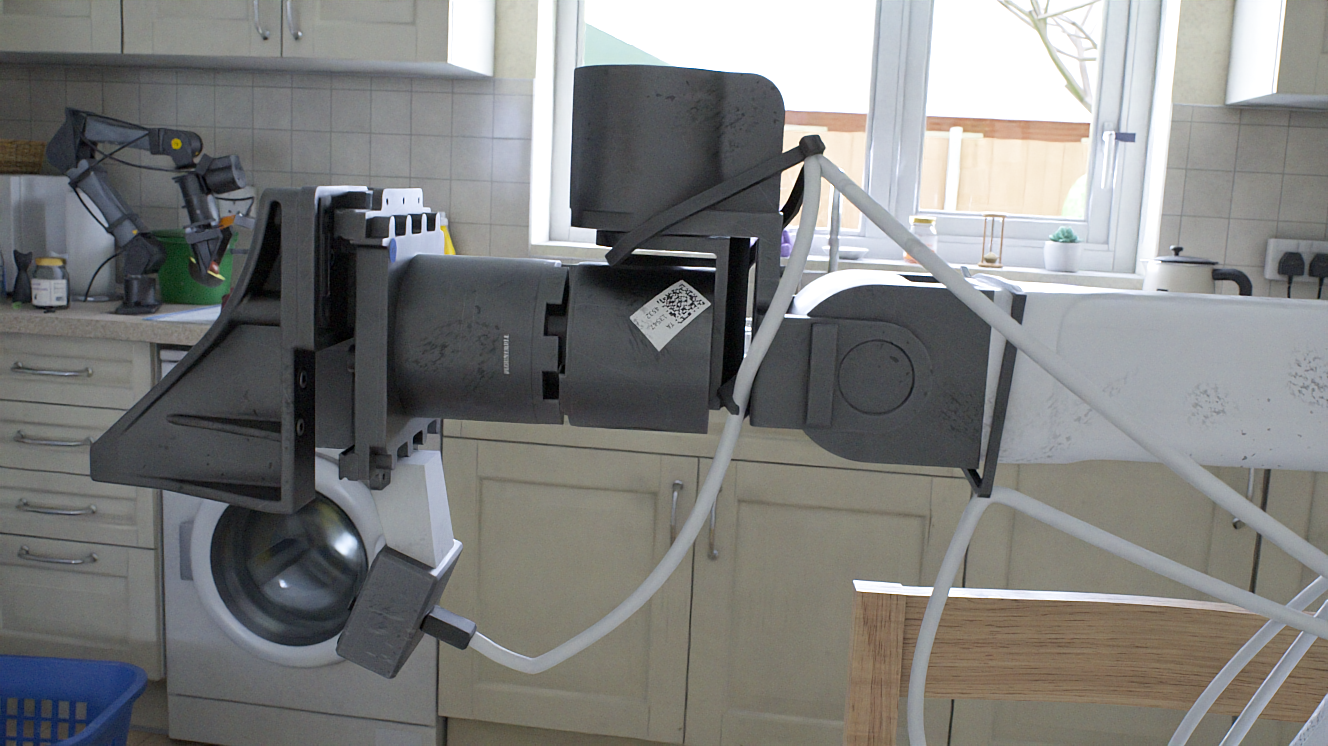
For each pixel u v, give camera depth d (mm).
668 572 402
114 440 395
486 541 2344
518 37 2769
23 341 2433
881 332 370
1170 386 383
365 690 2444
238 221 2511
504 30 2772
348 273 400
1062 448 385
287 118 2874
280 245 377
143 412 391
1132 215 2772
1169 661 847
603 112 381
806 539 2238
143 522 2449
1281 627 457
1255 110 2536
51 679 2285
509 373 392
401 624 414
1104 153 2773
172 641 2498
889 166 2842
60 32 2602
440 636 423
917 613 844
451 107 2808
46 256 2734
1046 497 2158
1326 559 319
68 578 2503
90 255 2644
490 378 393
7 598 2533
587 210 390
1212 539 2123
